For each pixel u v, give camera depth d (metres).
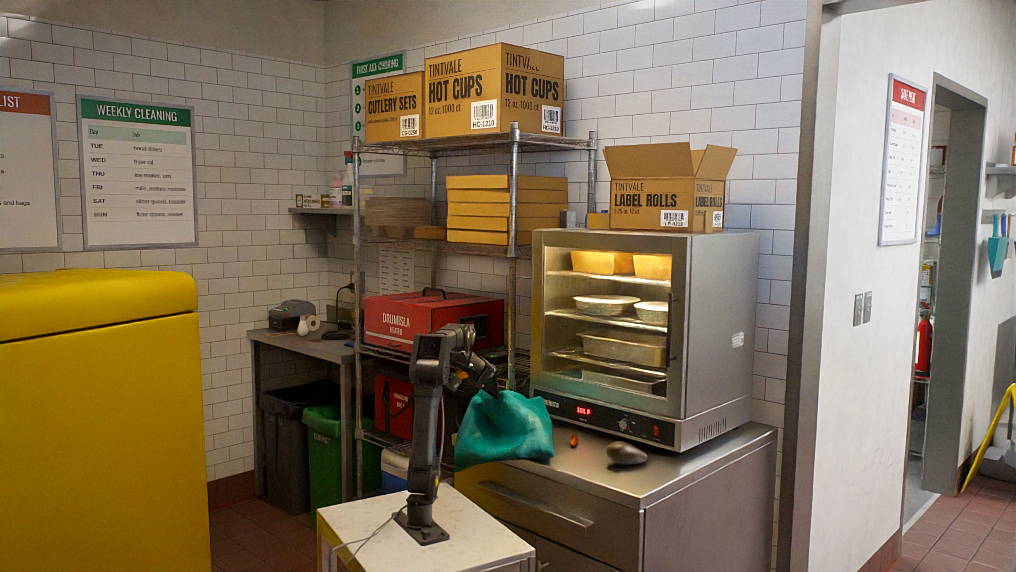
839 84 2.283
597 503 1.855
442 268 3.388
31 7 2.951
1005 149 4.181
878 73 2.533
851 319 2.547
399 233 2.964
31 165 2.992
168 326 2.445
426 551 1.654
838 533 2.641
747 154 2.328
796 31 2.193
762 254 2.318
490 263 3.167
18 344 1.994
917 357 4.071
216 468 3.686
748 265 2.200
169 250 3.426
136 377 2.338
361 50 3.698
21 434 2.010
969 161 3.793
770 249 2.297
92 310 2.190
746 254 2.184
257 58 3.658
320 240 4.008
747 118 2.318
